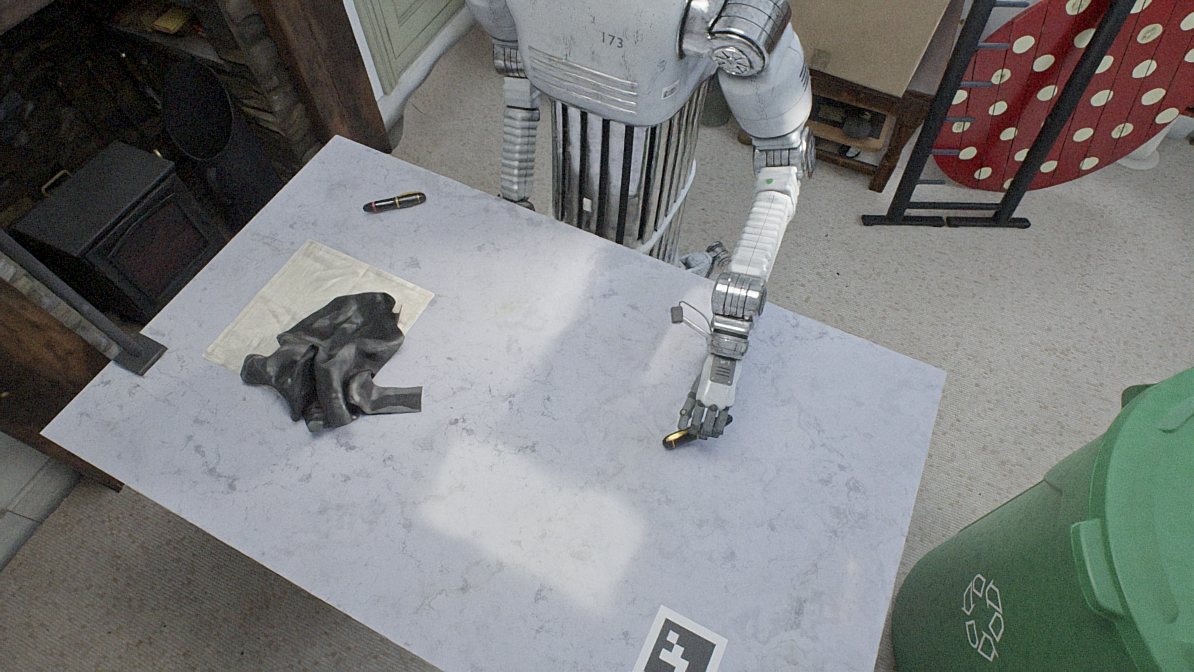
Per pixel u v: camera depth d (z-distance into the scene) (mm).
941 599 1328
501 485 988
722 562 932
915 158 1999
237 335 1120
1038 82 1919
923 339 1974
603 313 1146
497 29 1128
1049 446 1801
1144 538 826
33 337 1376
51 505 1688
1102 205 2247
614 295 1165
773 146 1071
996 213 2158
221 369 1088
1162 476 871
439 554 937
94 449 1016
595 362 1096
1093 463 915
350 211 1263
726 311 949
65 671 1515
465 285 1176
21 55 1751
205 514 965
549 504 974
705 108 2353
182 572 1627
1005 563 1121
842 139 2229
